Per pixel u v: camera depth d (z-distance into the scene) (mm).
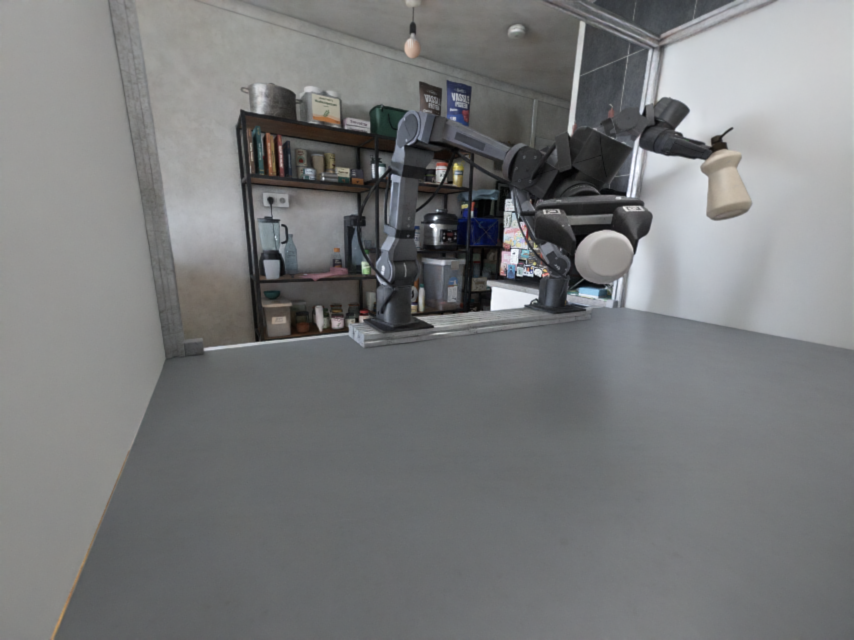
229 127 2345
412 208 790
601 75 2133
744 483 379
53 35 328
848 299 870
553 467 395
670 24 1816
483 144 601
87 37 430
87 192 364
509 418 498
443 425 475
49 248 269
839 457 432
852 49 836
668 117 900
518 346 828
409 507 331
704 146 861
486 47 2676
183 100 2208
